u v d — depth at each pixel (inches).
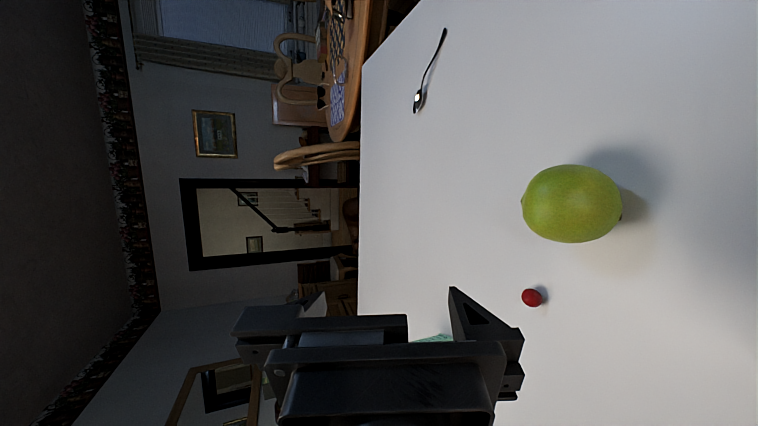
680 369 7.58
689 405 7.44
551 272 11.18
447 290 18.52
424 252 21.42
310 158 49.26
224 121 121.66
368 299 36.89
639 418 8.52
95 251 101.28
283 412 4.01
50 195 82.73
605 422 9.45
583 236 8.29
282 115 126.39
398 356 4.52
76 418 75.33
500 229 13.75
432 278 20.38
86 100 99.62
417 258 22.60
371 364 4.54
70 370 87.71
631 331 8.64
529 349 12.35
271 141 130.57
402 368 4.48
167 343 106.33
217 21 114.74
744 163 6.40
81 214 95.03
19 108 73.99
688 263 7.36
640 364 8.45
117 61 105.70
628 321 8.70
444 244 18.67
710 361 7.04
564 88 10.39
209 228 214.63
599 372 9.58
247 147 127.41
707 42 6.88
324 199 206.93
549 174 8.69
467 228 16.24
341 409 3.98
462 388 4.16
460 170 16.68
